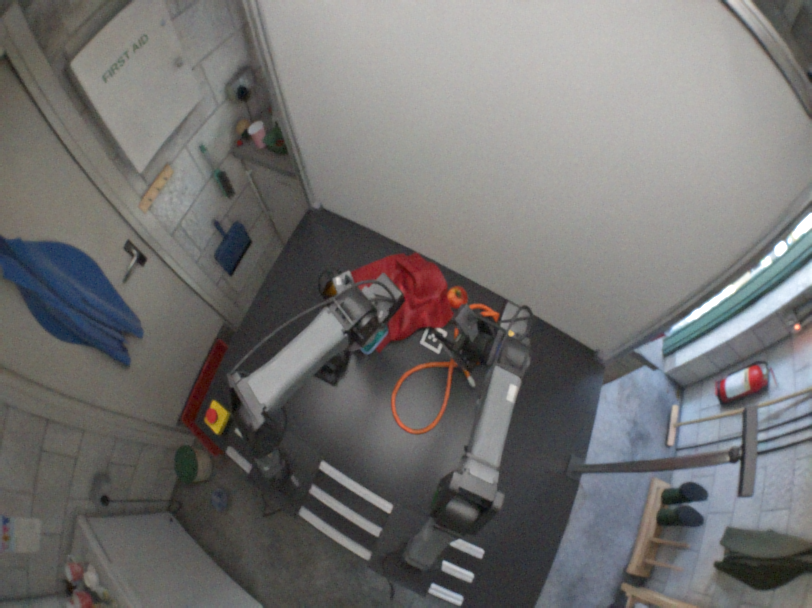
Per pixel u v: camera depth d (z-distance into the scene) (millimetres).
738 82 163
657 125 320
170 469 1436
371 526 724
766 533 468
